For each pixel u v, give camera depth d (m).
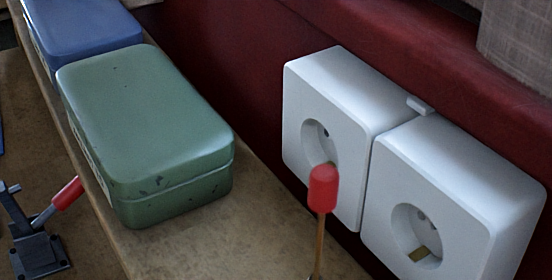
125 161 0.327
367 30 0.321
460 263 0.248
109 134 0.350
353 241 0.413
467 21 0.318
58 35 0.467
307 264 0.312
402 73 0.303
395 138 0.284
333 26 0.350
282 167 0.489
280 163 0.490
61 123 0.430
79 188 0.447
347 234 0.418
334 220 0.430
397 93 0.320
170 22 0.655
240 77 0.520
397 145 0.279
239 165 0.391
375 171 0.293
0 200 0.411
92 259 0.466
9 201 0.416
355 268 0.309
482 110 0.258
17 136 0.617
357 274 0.305
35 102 0.678
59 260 0.457
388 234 0.296
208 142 0.344
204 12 0.558
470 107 0.264
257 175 0.382
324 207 0.172
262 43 0.465
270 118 0.486
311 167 0.354
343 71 0.341
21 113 0.657
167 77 0.409
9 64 0.757
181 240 0.328
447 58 0.282
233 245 0.326
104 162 0.325
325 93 0.322
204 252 0.320
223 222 0.342
